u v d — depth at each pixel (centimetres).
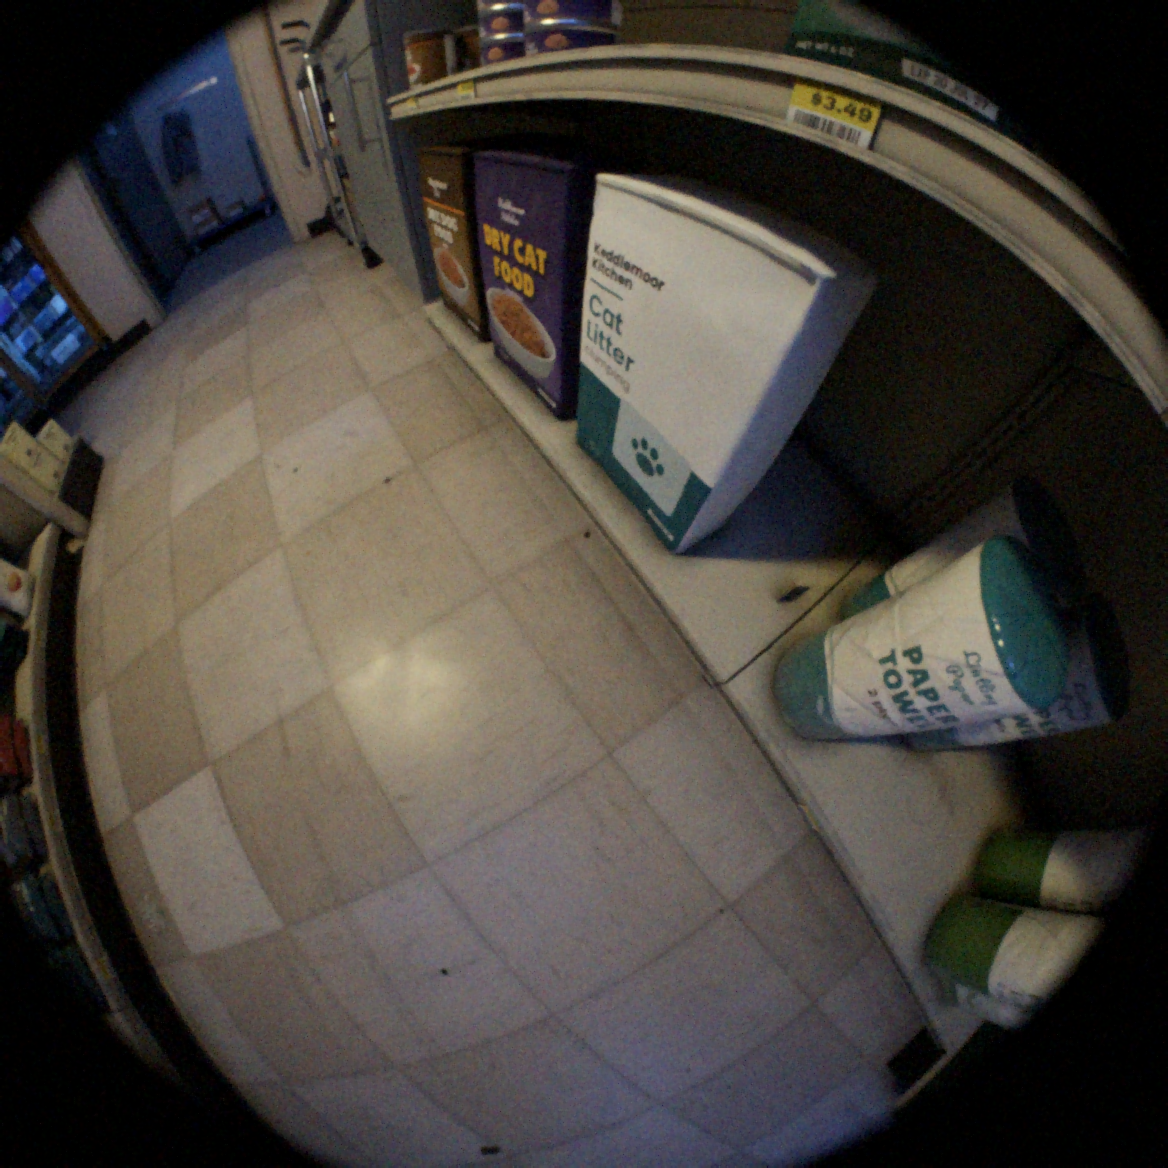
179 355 99.4
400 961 35.8
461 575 60.4
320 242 137.7
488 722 51.5
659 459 37.0
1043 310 14.1
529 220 30.7
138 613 55.6
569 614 58.0
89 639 52.0
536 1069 27.8
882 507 47.3
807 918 37.9
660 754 49.8
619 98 12.2
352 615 57.3
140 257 112.0
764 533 47.0
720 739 50.5
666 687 53.7
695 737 50.7
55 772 31.8
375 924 38.1
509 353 54.9
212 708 49.5
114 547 62.4
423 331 89.0
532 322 43.1
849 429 46.3
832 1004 29.5
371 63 22.3
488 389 62.2
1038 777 28.5
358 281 107.4
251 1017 25.4
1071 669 14.2
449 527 63.9
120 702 47.4
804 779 34.6
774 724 37.3
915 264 24.3
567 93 13.9
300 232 137.3
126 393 93.5
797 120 7.6
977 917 18.7
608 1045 30.2
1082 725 12.9
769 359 20.3
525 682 53.9
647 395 32.9
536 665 54.9
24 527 45.1
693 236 19.1
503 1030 31.4
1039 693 11.2
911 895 26.7
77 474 61.8
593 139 46.2
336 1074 22.8
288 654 54.3
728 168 34.2
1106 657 11.4
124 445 78.7
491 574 60.5
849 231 28.3
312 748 48.5
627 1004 33.7
